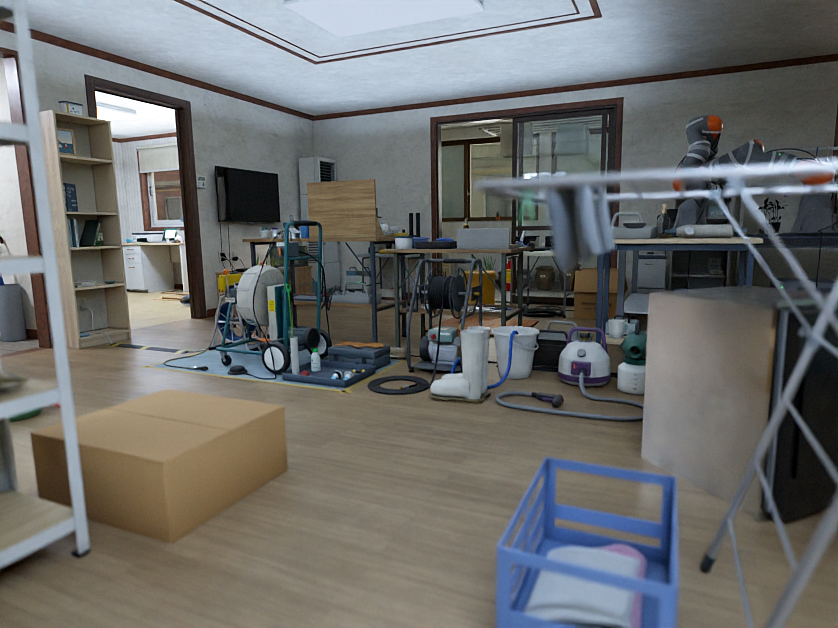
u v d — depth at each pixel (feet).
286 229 10.400
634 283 16.649
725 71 16.674
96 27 12.671
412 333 14.867
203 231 17.883
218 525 5.265
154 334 15.280
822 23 13.094
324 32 13.204
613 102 18.108
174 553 4.815
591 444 7.094
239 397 9.335
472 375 8.746
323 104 20.711
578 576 3.281
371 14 11.559
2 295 14.292
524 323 15.786
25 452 7.105
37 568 4.627
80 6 11.492
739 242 9.432
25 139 4.210
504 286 11.560
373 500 5.707
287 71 16.375
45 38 13.075
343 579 4.422
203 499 5.289
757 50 15.052
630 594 3.858
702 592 4.201
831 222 11.262
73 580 4.460
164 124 24.068
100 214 13.750
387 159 21.807
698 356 5.762
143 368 11.443
